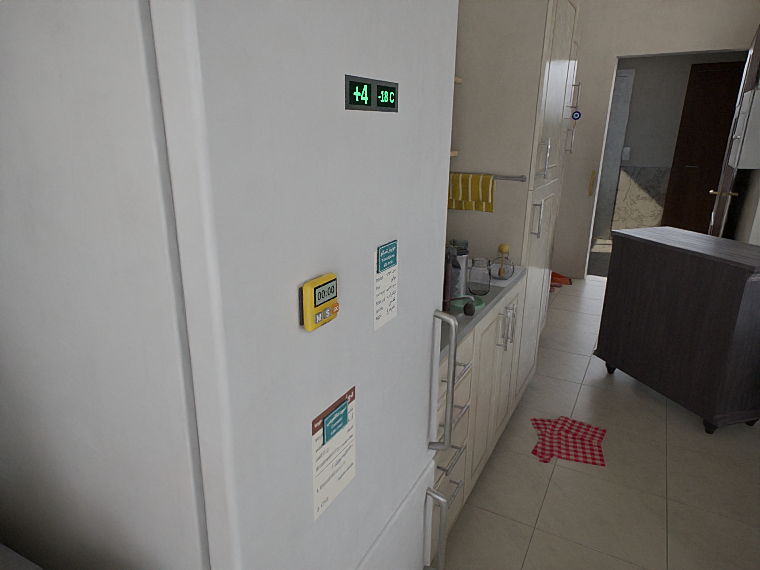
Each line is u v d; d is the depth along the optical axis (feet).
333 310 2.348
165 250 1.845
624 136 22.457
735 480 7.773
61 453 2.566
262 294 2.009
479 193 7.645
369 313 2.843
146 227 1.858
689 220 22.360
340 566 3.000
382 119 2.645
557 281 17.115
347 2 2.225
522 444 8.495
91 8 1.700
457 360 5.430
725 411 8.598
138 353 2.075
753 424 9.155
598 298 15.744
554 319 13.988
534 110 7.148
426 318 3.637
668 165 22.066
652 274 9.451
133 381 2.140
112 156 1.842
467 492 6.675
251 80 1.790
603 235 23.853
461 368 5.607
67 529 2.738
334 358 2.578
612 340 10.524
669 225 22.789
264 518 2.254
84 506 2.595
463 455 6.226
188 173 1.695
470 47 7.327
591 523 6.862
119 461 2.345
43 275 2.238
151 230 1.850
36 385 2.508
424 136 3.138
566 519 6.917
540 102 7.092
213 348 1.863
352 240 2.559
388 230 2.897
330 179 2.307
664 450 8.428
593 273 18.407
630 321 10.033
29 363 2.484
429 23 2.963
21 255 2.274
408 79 2.836
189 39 1.560
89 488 2.528
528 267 7.997
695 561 6.332
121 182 1.856
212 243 1.748
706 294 8.485
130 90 1.717
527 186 7.449
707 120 21.198
